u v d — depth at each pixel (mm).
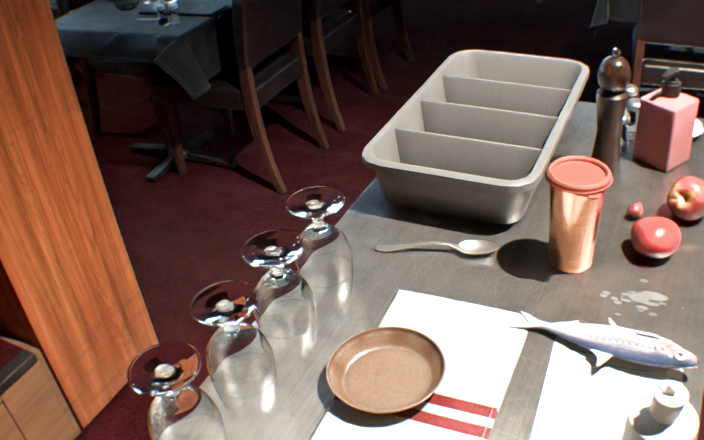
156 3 2936
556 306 967
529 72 1479
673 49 2743
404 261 1084
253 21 2620
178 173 3223
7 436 1721
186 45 2585
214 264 2615
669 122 1174
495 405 827
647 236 1000
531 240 1098
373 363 901
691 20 2493
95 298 1952
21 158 1633
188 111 3792
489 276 1035
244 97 2776
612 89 1126
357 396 857
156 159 3360
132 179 3217
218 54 2792
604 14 2936
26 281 1712
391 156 1254
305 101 3179
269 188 3037
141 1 3040
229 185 3089
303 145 3338
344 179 3044
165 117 3023
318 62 3250
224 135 3505
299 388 884
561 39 4220
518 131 1287
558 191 954
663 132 1193
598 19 2951
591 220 965
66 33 2810
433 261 1077
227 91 2800
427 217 1177
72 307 1875
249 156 3295
